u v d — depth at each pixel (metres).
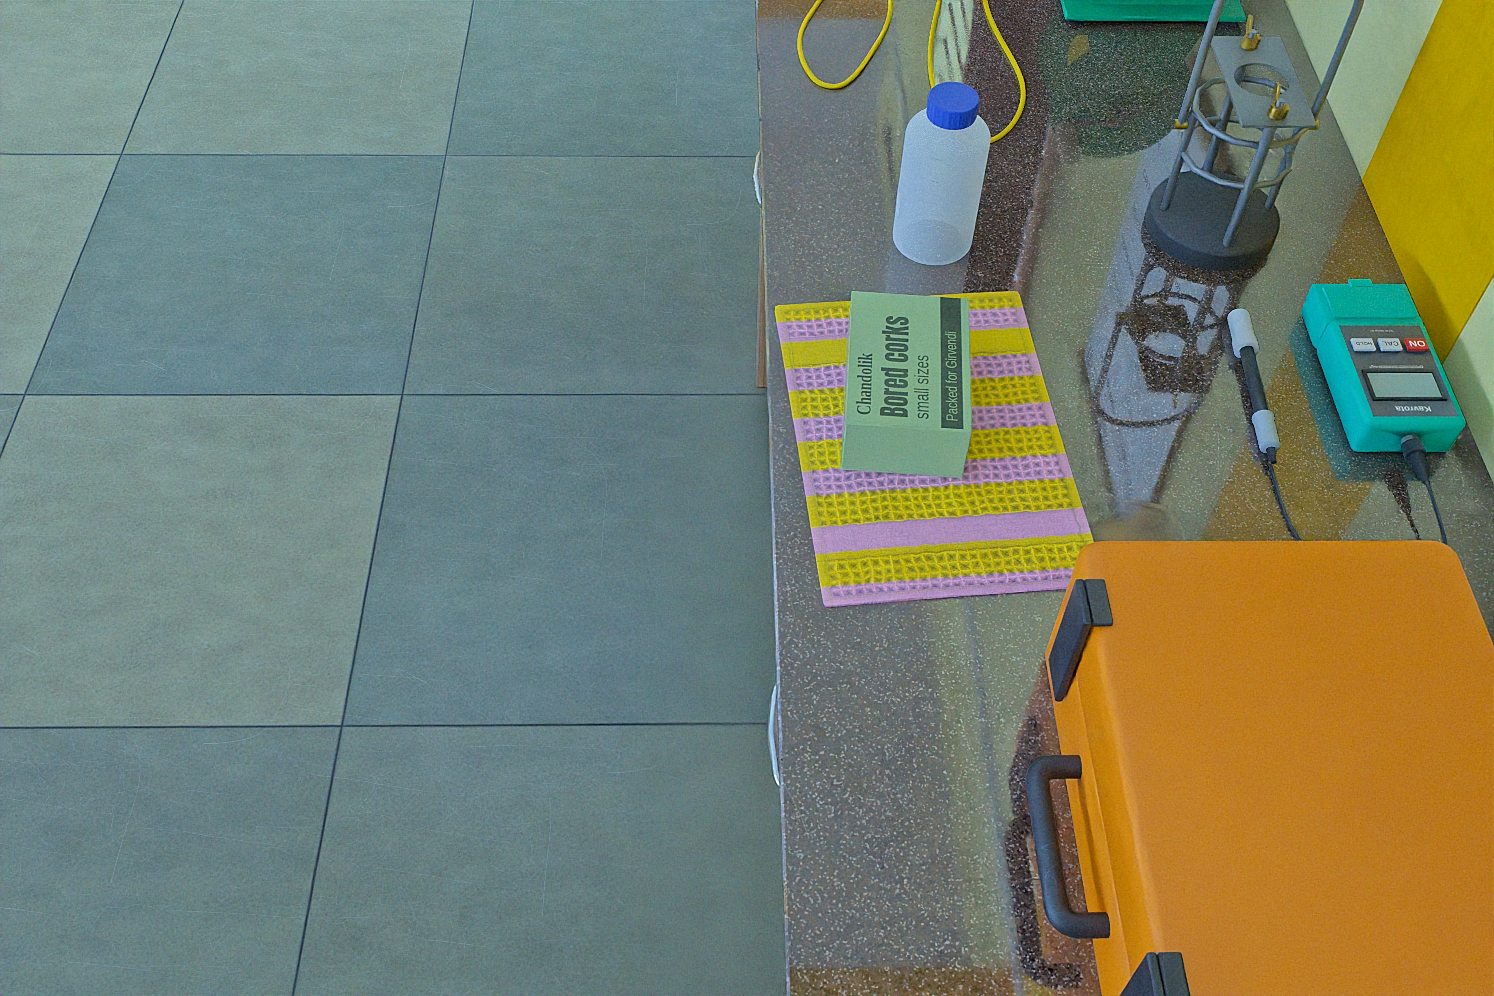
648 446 2.230
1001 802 0.993
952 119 1.216
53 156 2.638
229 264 2.468
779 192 1.390
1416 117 1.306
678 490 2.177
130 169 2.619
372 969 1.715
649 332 2.384
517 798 1.857
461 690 1.955
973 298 1.298
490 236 2.524
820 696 1.043
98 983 1.699
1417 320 1.244
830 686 1.049
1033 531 1.136
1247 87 1.508
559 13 2.948
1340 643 0.918
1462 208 1.226
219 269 2.460
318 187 2.597
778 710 1.037
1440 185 1.263
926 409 1.133
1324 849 0.830
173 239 2.505
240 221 2.537
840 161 1.421
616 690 1.959
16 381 2.292
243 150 2.658
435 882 1.784
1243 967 0.786
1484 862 0.827
